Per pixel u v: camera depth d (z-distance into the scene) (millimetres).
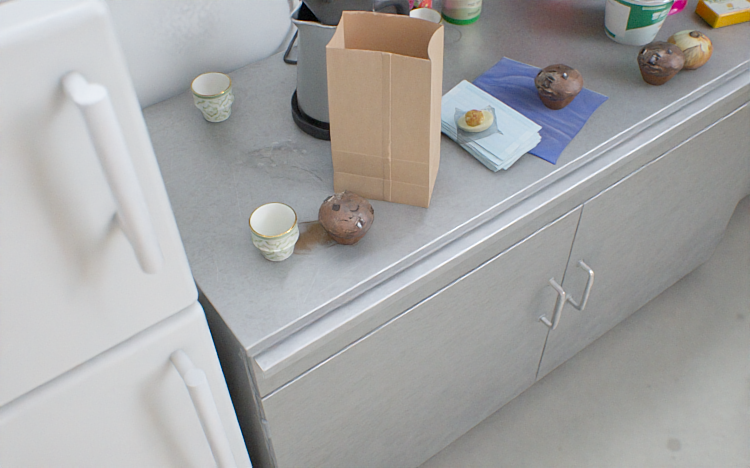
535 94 1394
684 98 1389
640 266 1834
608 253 1649
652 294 2039
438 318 1338
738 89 1449
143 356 801
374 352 1270
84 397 784
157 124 1349
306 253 1145
